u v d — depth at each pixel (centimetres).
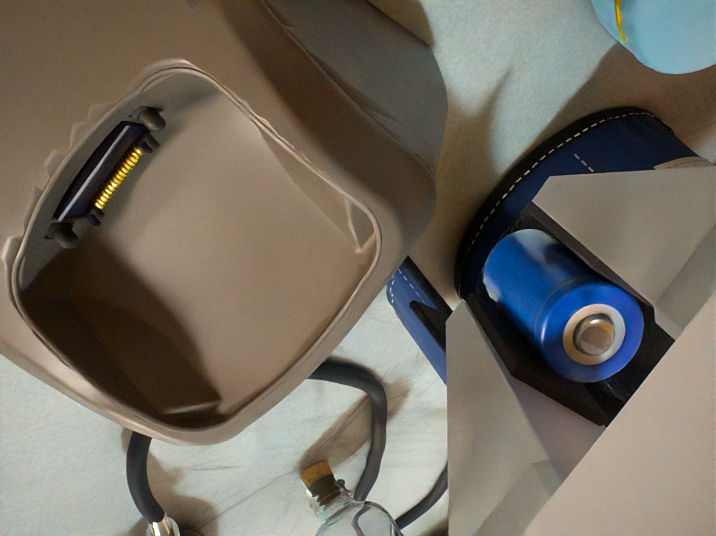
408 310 28.5
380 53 19.2
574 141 29.6
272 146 16.7
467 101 26.0
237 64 14.8
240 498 38.2
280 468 38.1
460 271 32.4
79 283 18.4
